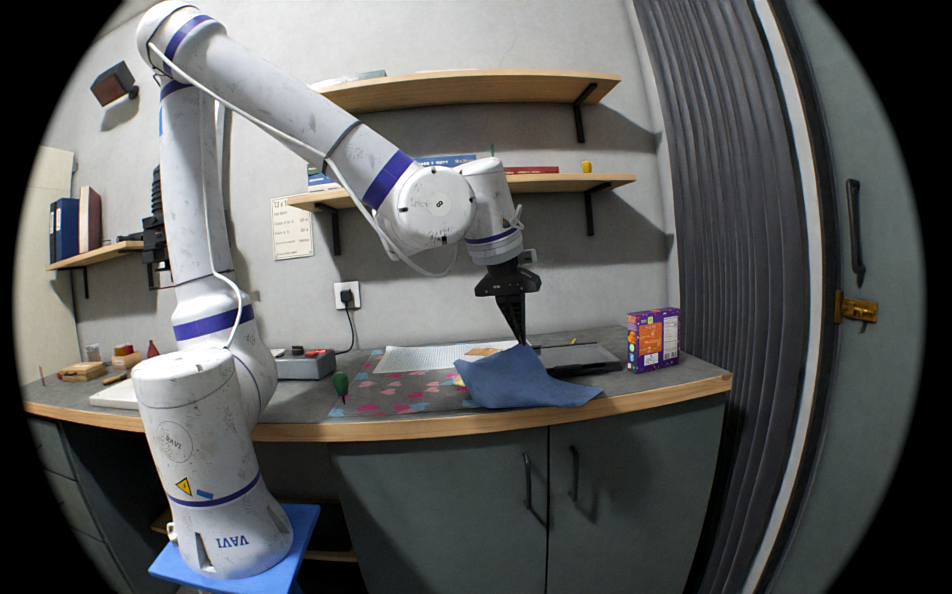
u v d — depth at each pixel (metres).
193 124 0.527
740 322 0.875
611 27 1.277
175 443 0.374
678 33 0.903
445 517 0.766
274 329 1.334
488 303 1.368
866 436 0.520
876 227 0.495
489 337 1.381
